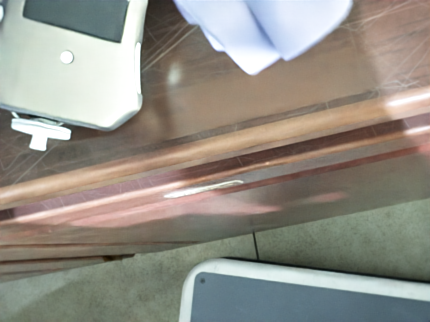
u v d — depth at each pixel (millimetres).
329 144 457
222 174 478
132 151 360
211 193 557
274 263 1076
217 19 52
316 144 459
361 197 825
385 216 1194
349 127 345
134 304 1309
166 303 1292
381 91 327
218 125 348
